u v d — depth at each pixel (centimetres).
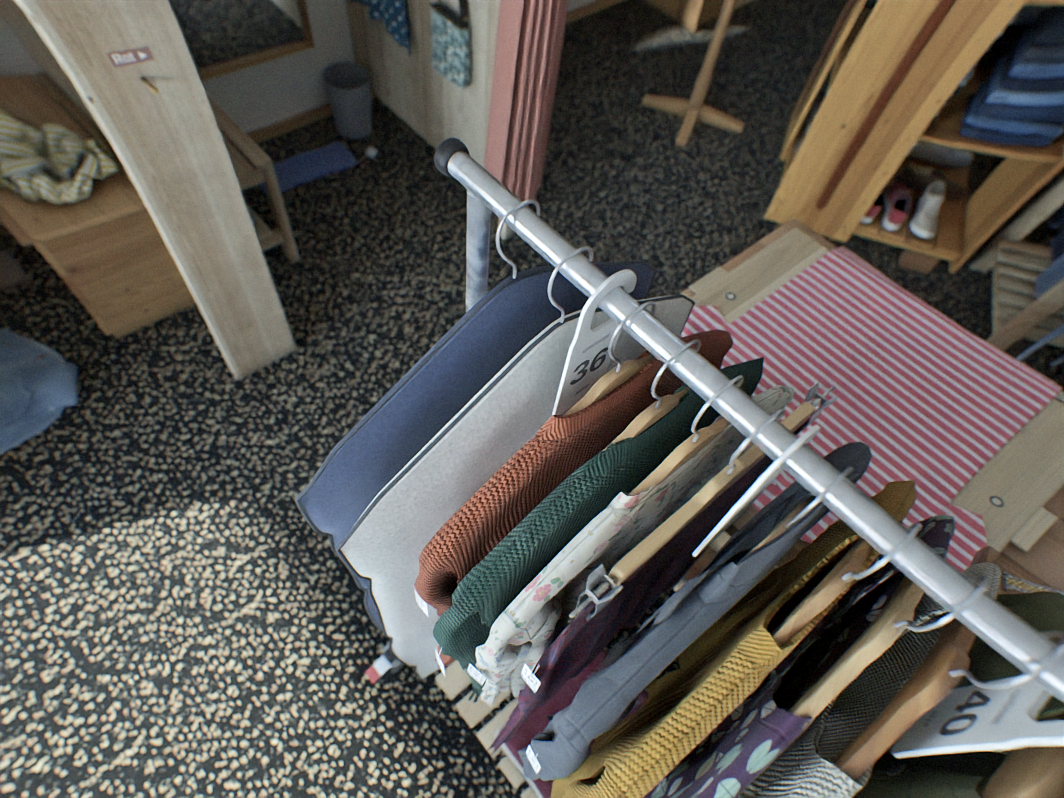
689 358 53.1
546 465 64.3
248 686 174.2
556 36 203.5
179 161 158.7
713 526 91.5
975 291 278.1
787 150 301.1
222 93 264.3
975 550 111.1
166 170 158.2
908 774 57.7
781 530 55.5
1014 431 125.2
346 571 192.3
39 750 165.3
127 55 139.0
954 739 49.5
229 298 196.5
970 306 273.3
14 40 221.9
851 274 143.5
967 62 219.5
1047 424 127.0
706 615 54.8
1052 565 113.6
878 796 56.5
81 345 225.0
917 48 218.9
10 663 174.1
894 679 63.2
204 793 161.8
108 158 199.3
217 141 161.3
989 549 67.9
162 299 228.2
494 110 216.0
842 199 264.8
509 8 188.6
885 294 141.2
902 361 131.9
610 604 64.9
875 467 118.1
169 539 192.8
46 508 194.8
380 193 278.1
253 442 211.6
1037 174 243.4
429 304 248.8
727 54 358.6
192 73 148.0
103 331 228.7
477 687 101.4
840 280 142.5
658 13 374.3
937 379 130.2
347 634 183.1
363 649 181.5
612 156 305.2
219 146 162.5
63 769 163.5
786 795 52.4
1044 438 125.3
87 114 215.3
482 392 65.3
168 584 186.1
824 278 142.4
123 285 215.3
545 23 195.1
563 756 59.9
